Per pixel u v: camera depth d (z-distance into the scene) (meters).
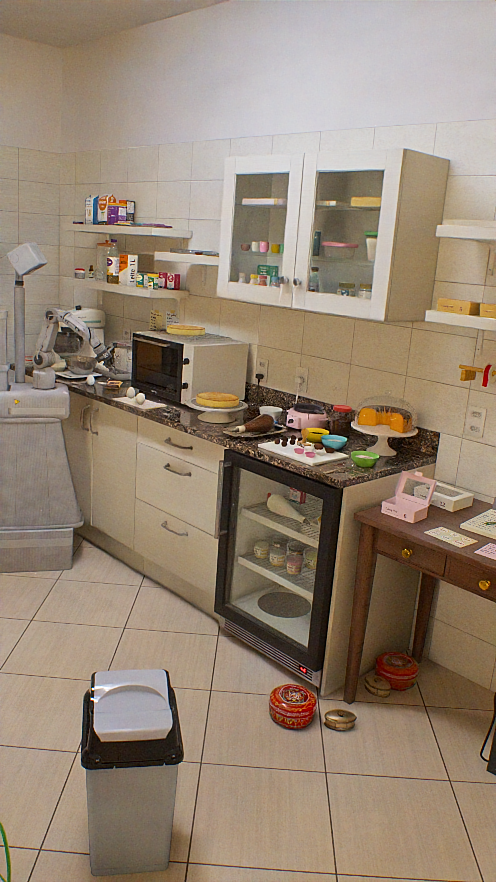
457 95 2.709
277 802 2.262
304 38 3.195
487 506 2.783
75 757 2.396
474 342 2.798
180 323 4.091
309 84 3.210
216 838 2.103
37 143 4.658
